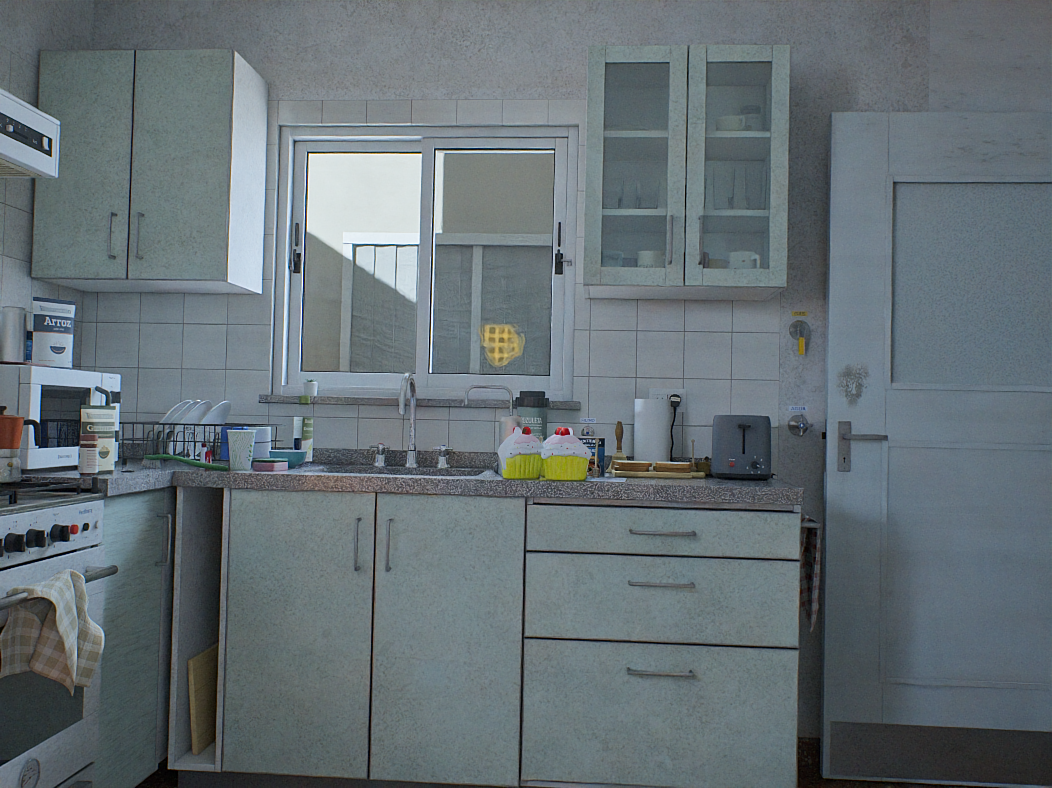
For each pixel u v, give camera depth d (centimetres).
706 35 316.5
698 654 253.4
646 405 300.6
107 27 333.2
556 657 256.4
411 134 326.2
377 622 260.5
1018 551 291.1
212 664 283.6
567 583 256.8
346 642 261.0
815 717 306.7
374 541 261.7
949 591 292.3
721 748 252.2
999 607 291.0
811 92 313.2
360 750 259.8
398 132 326.6
